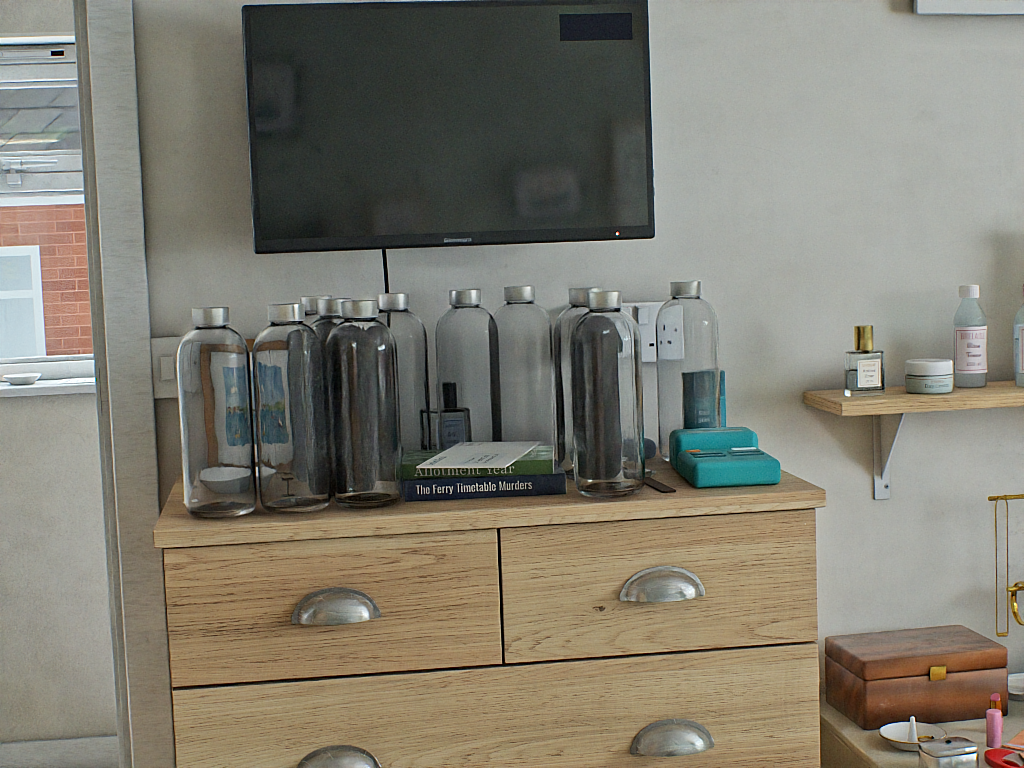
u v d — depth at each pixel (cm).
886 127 240.1
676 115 235.6
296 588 188.6
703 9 234.8
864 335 230.6
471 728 192.9
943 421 245.3
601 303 193.5
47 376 463.6
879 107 239.6
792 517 196.0
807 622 197.4
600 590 193.5
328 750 190.5
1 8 437.8
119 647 231.4
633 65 221.5
